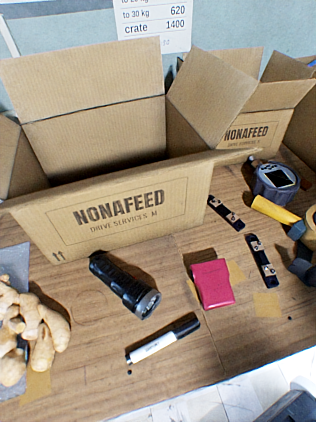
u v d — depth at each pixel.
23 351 0.352
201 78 0.411
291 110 0.542
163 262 0.469
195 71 0.428
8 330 0.361
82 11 0.508
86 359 0.359
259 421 0.770
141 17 0.544
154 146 0.621
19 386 0.337
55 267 0.473
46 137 0.511
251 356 0.347
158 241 0.502
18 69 0.412
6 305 0.390
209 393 0.917
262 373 0.949
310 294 0.403
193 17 0.571
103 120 0.523
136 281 0.392
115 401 0.320
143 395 0.323
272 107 0.522
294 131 0.649
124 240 0.475
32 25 0.504
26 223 0.359
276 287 0.417
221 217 0.534
